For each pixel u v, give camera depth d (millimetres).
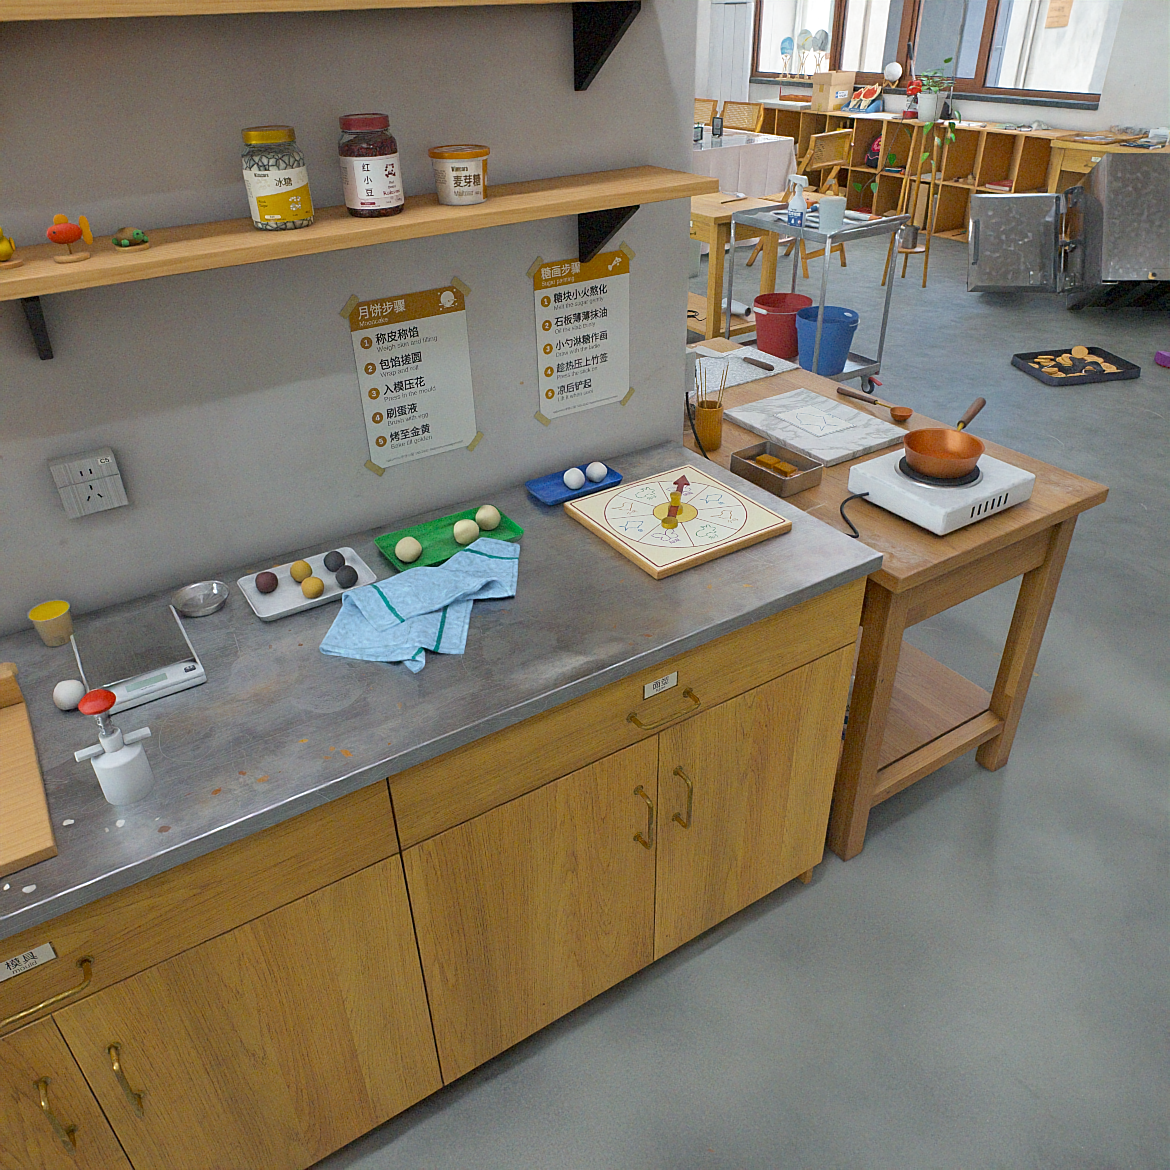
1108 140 6043
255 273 1434
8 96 1183
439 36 1427
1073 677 2681
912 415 2334
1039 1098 1674
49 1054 1148
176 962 1192
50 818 1123
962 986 1865
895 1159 1593
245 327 1461
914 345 5178
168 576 1570
